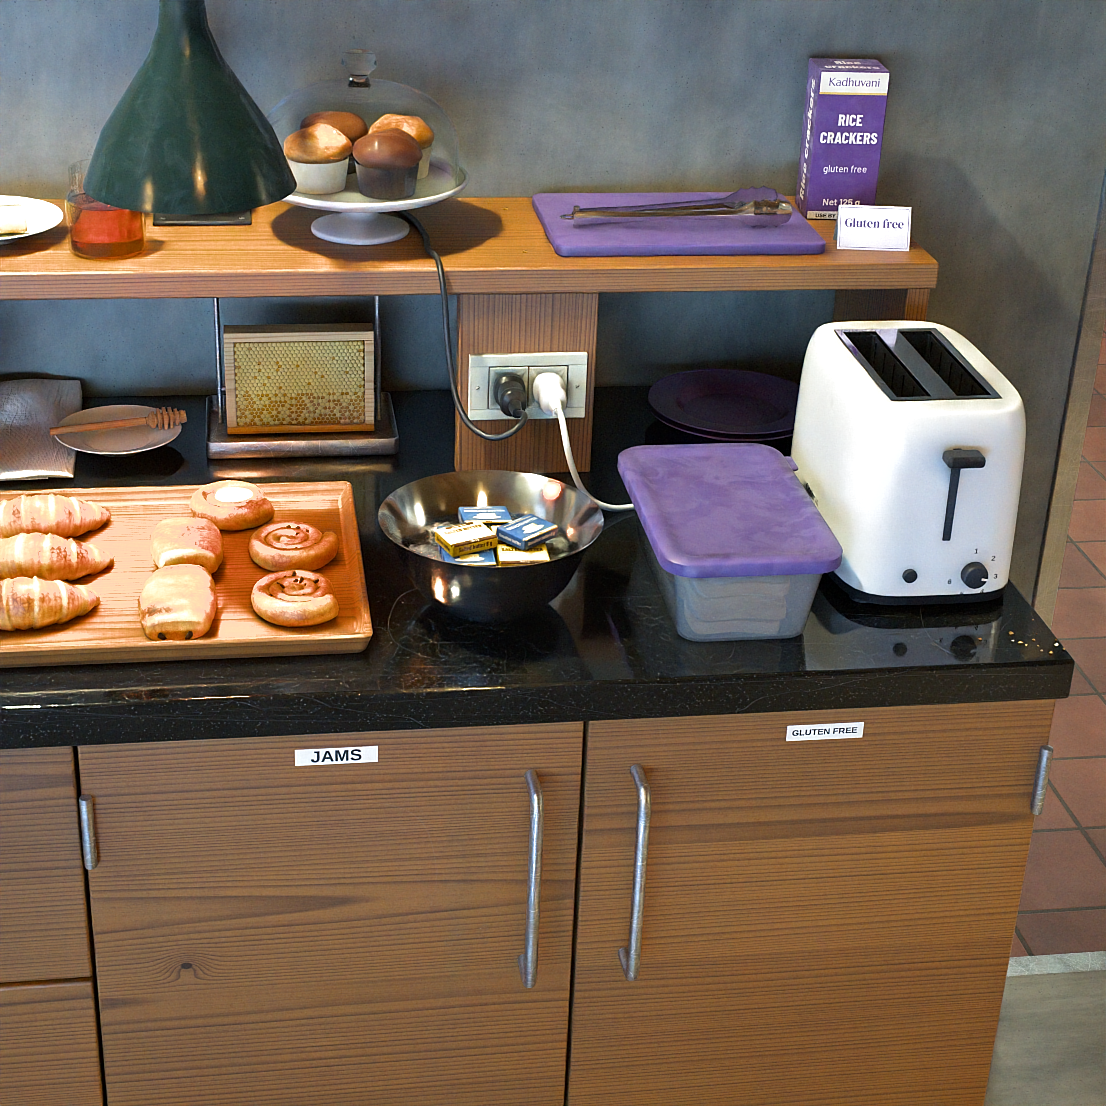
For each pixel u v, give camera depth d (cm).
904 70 211.1
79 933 166.9
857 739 170.4
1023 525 239.7
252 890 167.7
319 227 194.7
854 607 175.1
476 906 172.1
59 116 199.4
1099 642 359.7
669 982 179.5
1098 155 219.1
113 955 168.5
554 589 167.0
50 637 162.7
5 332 208.8
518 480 178.0
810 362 183.9
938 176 217.3
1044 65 213.3
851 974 182.5
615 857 172.1
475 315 190.1
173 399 213.2
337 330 200.9
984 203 219.6
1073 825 304.8
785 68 209.0
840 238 197.7
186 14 152.1
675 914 176.0
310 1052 176.7
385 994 175.0
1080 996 267.0
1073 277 225.5
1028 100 214.9
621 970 178.0
